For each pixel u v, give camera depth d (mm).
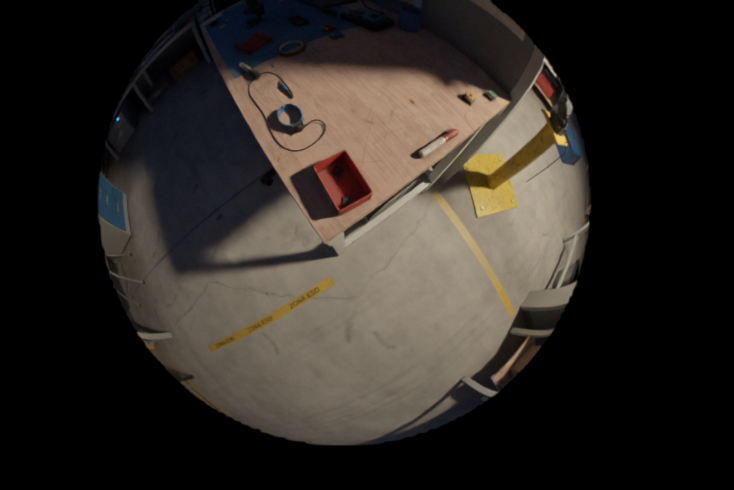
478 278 1093
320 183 416
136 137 1477
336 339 1020
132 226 1185
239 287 1098
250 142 1358
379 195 427
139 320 904
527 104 1534
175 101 1556
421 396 861
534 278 1053
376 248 1163
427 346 988
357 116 481
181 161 1338
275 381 918
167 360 815
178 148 1375
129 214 1216
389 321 1046
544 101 1615
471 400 748
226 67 561
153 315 971
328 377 942
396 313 1059
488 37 417
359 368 961
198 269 1118
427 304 1066
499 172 1096
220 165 1315
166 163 1341
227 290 1089
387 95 500
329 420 805
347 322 1049
